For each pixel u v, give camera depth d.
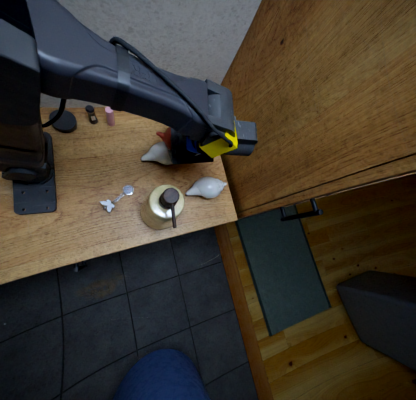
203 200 0.712
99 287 1.338
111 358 1.300
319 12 0.389
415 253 2.061
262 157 0.584
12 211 0.572
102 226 0.617
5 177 0.501
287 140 0.492
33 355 1.228
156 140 0.705
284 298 1.648
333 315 1.739
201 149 0.429
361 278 1.775
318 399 1.592
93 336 1.293
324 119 0.402
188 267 1.499
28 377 1.218
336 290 1.788
